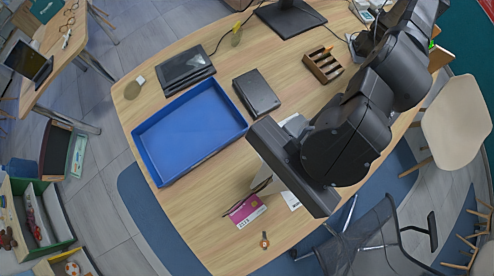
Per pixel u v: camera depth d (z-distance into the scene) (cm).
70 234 86.1
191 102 44.6
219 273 35.6
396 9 25.6
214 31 50.6
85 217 99.7
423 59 10.0
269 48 49.5
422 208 108.3
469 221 100.1
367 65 12.2
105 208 103.3
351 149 11.2
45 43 52.1
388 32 12.0
